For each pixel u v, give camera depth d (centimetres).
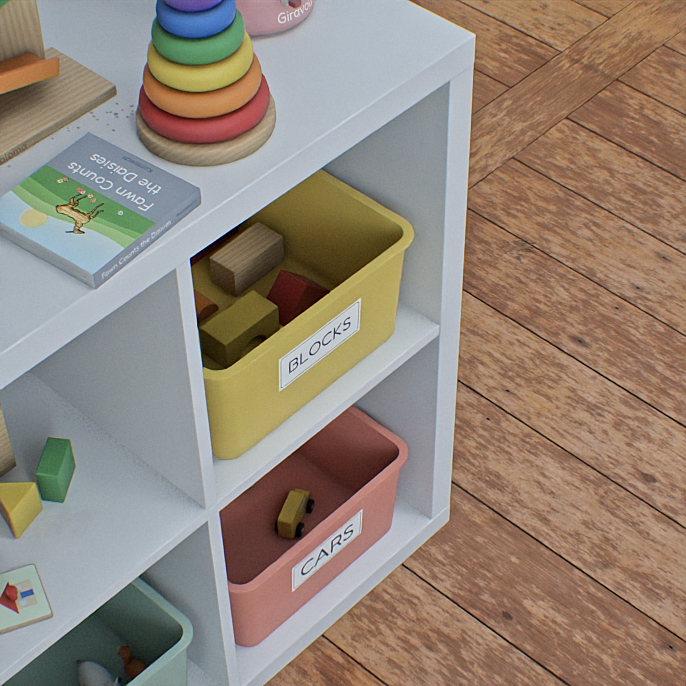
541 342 228.7
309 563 186.7
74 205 132.1
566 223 246.5
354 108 143.3
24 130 140.2
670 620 194.8
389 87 145.5
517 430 217.2
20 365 125.2
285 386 162.2
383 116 146.4
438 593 198.6
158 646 182.5
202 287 181.0
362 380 171.1
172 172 137.5
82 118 143.1
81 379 163.5
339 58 148.7
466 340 229.3
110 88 144.3
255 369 155.8
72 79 145.3
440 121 156.7
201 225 133.9
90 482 161.9
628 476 211.1
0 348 123.1
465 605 197.3
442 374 183.2
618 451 214.2
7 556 155.4
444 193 162.8
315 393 168.4
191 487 158.7
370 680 189.9
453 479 211.4
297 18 151.0
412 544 201.4
